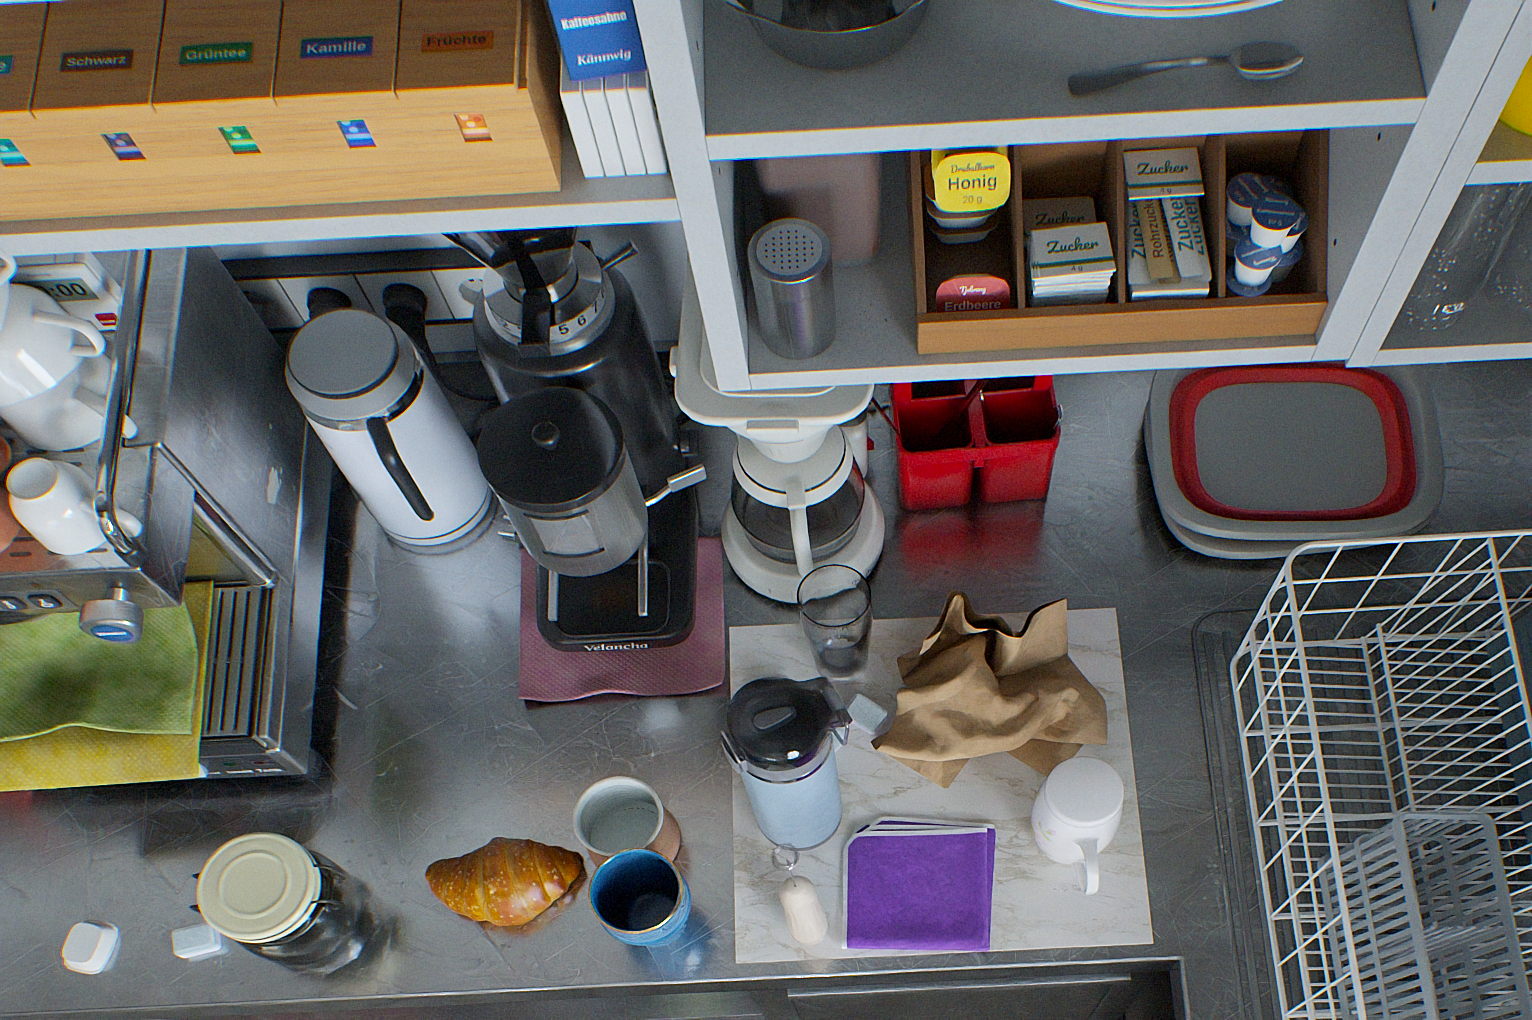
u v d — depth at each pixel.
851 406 1.073
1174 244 0.995
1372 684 1.325
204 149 0.813
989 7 0.834
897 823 1.304
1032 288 1.002
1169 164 1.011
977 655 1.281
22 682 1.230
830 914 1.283
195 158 0.819
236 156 0.819
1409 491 1.371
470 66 0.778
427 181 0.844
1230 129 0.822
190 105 0.776
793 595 1.352
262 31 0.789
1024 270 1.041
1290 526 1.340
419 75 0.777
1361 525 1.339
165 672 1.230
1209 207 1.009
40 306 0.999
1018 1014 1.688
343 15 0.791
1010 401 1.343
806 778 1.110
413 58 0.780
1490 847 1.149
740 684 1.354
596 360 1.127
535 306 1.083
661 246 1.298
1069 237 0.994
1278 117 0.815
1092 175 1.039
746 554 1.340
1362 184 0.917
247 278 1.283
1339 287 0.971
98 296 1.054
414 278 1.295
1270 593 1.217
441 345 1.421
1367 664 1.332
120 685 1.228
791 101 0.816
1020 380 1.413
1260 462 1.387
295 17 0.791
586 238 1.284
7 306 0.979
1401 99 0.807
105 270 1.052
